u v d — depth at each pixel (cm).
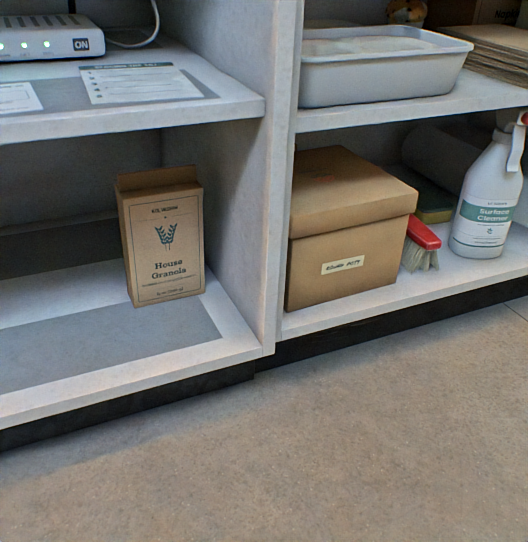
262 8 52.5
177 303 78.5
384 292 82.5
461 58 67.1
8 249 89.2
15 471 68.1
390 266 82.1
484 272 88.0
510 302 101.8
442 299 93.5
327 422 76.3
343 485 68.0
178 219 72.3
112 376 65.9
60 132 49.3
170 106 52.6
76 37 64.7
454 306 96.0
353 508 65.4
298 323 75.6
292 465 70.2
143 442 72.5
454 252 92.4
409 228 87.2
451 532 63.2
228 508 64.9
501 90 73.2
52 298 78.5
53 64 64.9
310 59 58.6
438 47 69.8
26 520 62.8
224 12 61.0
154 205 69.8
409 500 66.5
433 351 89.6
